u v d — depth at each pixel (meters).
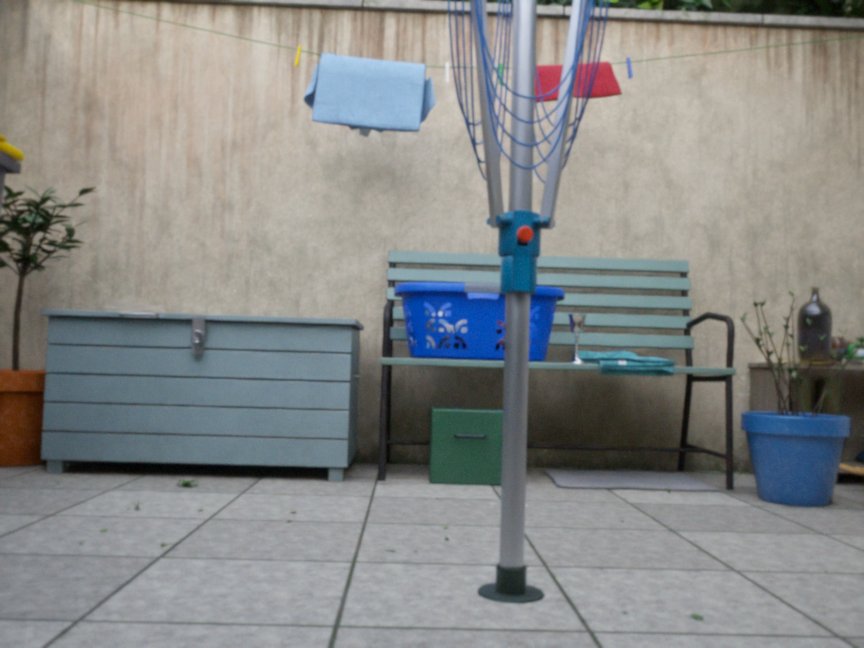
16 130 3.254
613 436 3.262
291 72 3.297
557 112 1.441
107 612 1.266
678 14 3.324
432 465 2.723
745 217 3.321
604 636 1.224
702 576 1.600
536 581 1.526
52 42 3.275
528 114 1.463
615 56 3.339
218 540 1.788
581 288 3.288
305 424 2.704
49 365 2.689
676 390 3.278
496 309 2.734
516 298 1.445
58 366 2.690
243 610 1.297
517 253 1.423
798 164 3.339
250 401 2.702
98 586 1.407
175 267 3.245
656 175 3.319
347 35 3.311
